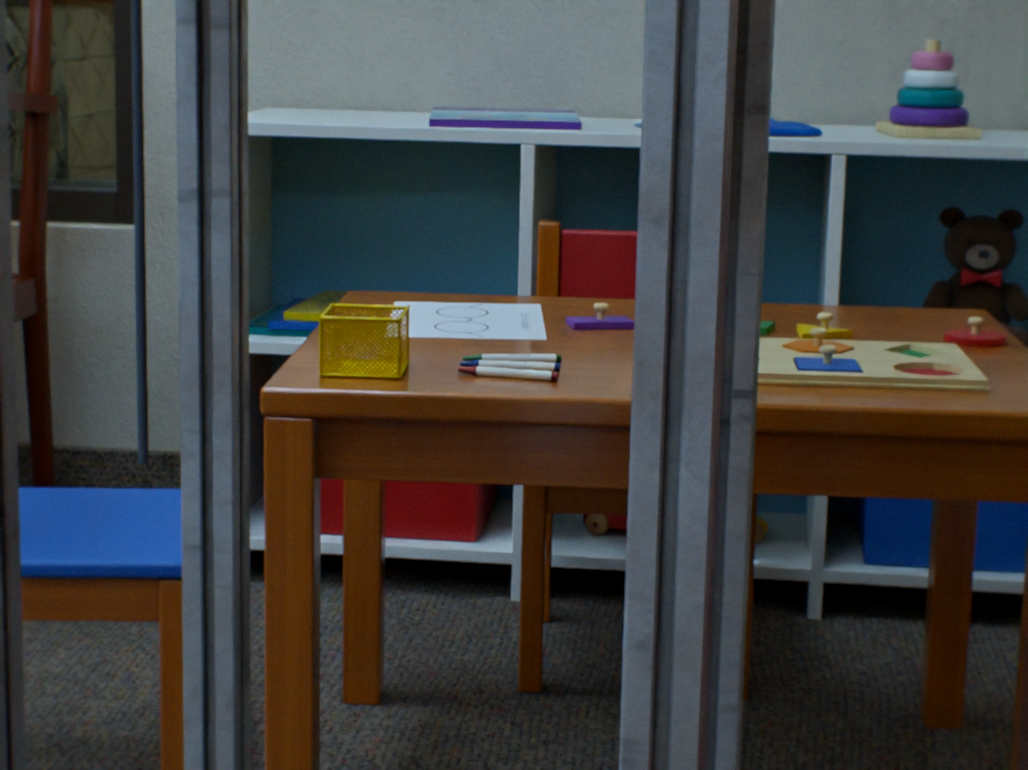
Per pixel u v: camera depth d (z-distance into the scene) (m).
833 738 2.258
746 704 2.358
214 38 1.373
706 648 0.979
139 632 2.566
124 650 2.497
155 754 2.168
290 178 2.942
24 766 1.086
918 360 1.870
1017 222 2.695
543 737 2.241
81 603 1.910
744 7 1.315
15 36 2.849
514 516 2.703
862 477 1.739
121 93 3.021
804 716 2.324
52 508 2.074
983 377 1.795
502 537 2.784
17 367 3.073
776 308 2.215
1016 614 2.721
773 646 2.567
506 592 2.768
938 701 2.287
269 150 2.925
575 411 1.719
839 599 2.770
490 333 2.015
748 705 2.355
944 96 2.622
